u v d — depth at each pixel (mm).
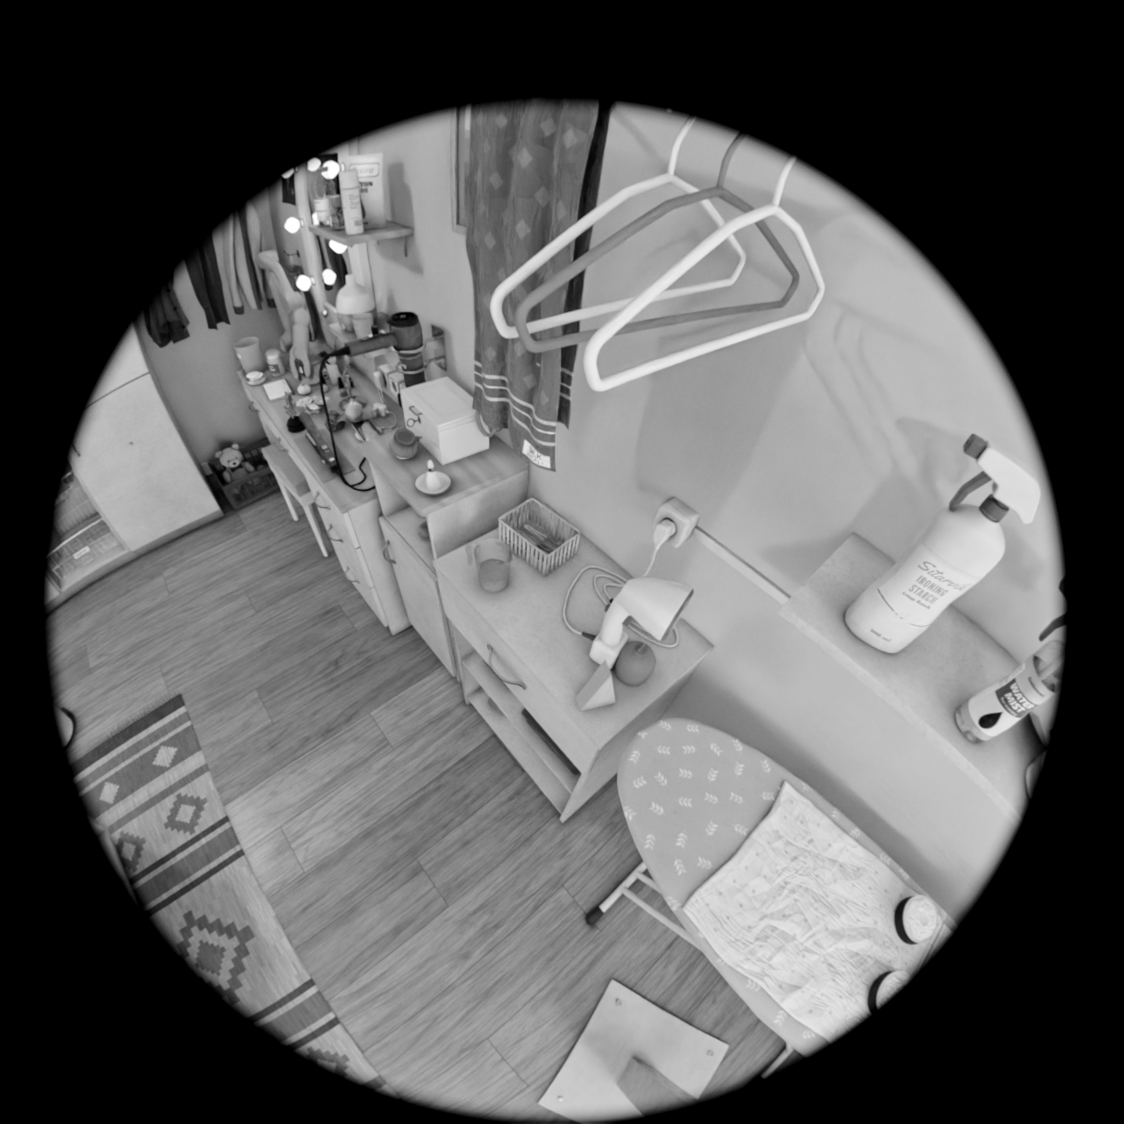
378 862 1447
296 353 1652
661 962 1340
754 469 745
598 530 1167
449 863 1470
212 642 1869
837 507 665
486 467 1214
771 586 824
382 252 1270
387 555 1638
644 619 762
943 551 407
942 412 489
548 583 1108
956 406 472
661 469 904
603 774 1353
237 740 1632
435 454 1206
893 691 492
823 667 833
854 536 653
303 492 1884
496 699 1444
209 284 1855
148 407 1683
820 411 612
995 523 370
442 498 1124
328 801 1545
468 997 1240
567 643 1008
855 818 947
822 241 487
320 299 1751
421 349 1215
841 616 553
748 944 649
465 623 1176
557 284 314
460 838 1522
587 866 1505
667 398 806
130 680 1712
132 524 1942
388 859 1456
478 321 664
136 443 1737
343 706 1765
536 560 1101
